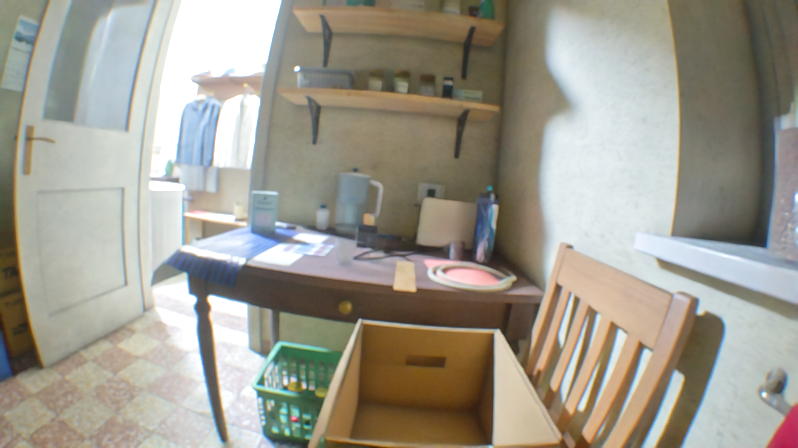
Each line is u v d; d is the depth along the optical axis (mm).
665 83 410
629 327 385
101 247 1205
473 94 1310
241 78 2818
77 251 1031
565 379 619
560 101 844
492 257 1168
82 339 987
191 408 946
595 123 651
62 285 914
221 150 2738
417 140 1477
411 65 1459
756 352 191
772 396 128
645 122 471
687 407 267
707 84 378
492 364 647
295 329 1525
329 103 1408
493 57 1456
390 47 1455
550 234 851
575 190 732
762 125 379
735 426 178
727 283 265
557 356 684
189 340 1439
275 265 785
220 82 2953
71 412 596
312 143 1477
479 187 1488
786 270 159
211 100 2768
